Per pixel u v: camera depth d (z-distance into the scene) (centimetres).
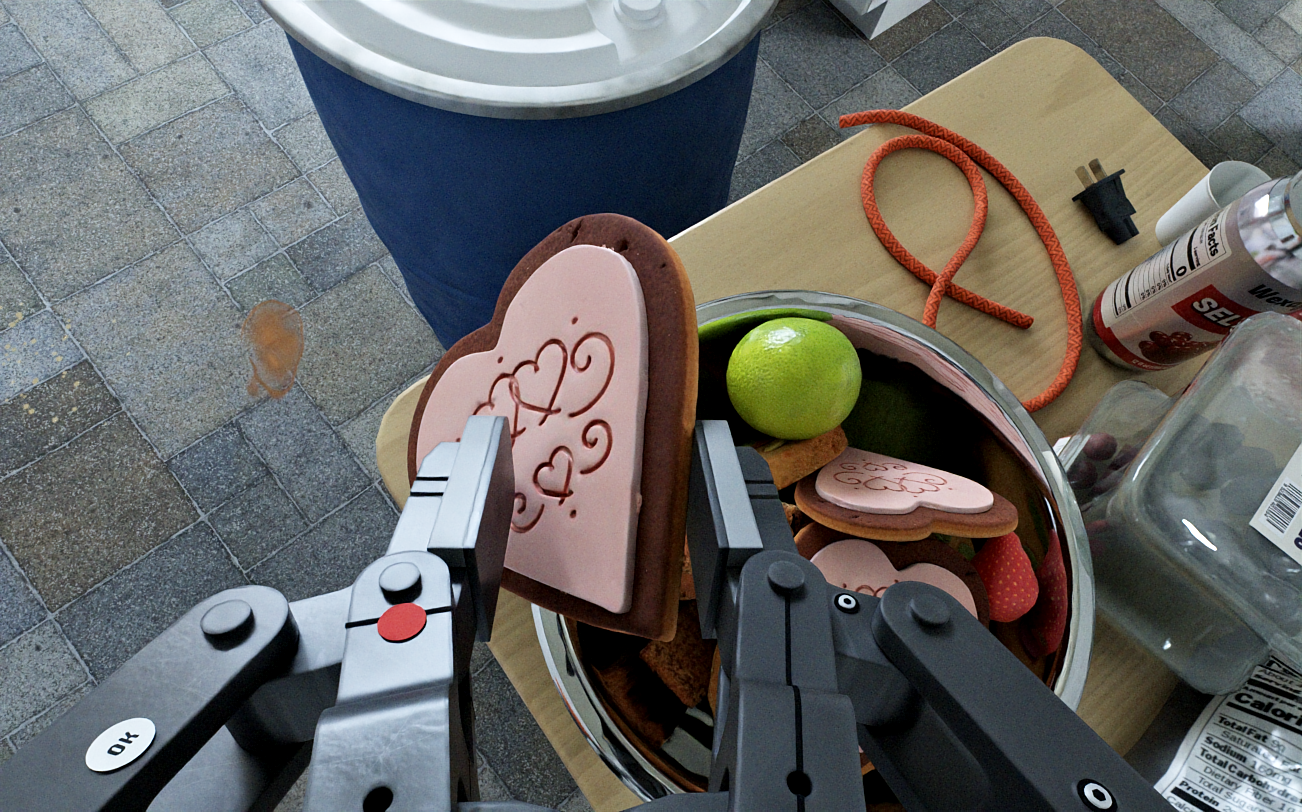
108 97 123.9
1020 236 42.1
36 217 115.6
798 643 7.5
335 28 45.0
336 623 7.8
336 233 121.0
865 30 148.6
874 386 30.8
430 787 5.4
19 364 108.0
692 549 11.4
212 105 125.9
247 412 109.6
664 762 22.5
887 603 8.1
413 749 5.6
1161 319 35.0
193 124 124.3
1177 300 33.8
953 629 7.9
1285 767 28.5
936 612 7.9
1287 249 29.1
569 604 11.7
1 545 99.9
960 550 28.1
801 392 23.8
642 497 11.1
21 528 100.9
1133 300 36.2
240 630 7.0
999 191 42.9
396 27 43.7
